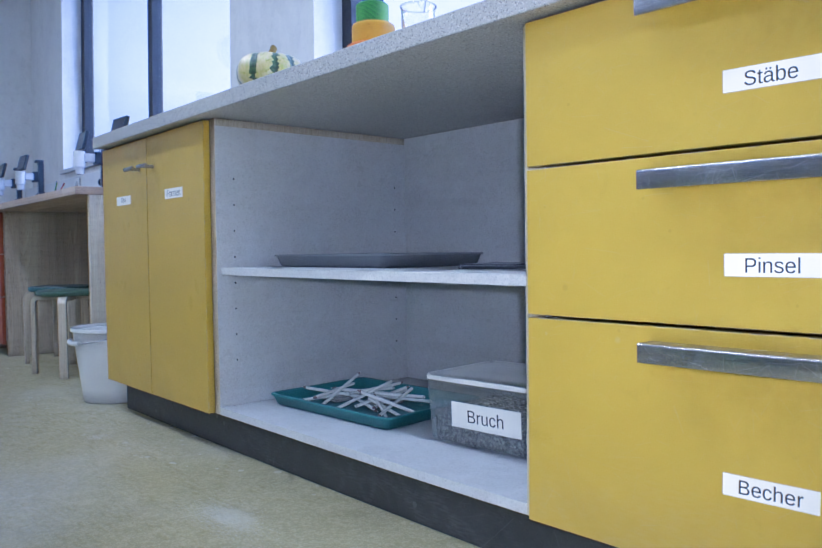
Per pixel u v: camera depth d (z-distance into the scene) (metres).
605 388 0.982
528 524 1.164
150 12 3.897
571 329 1.020
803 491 0.795
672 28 0.894
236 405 1.850
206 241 1.821
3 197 5.061
